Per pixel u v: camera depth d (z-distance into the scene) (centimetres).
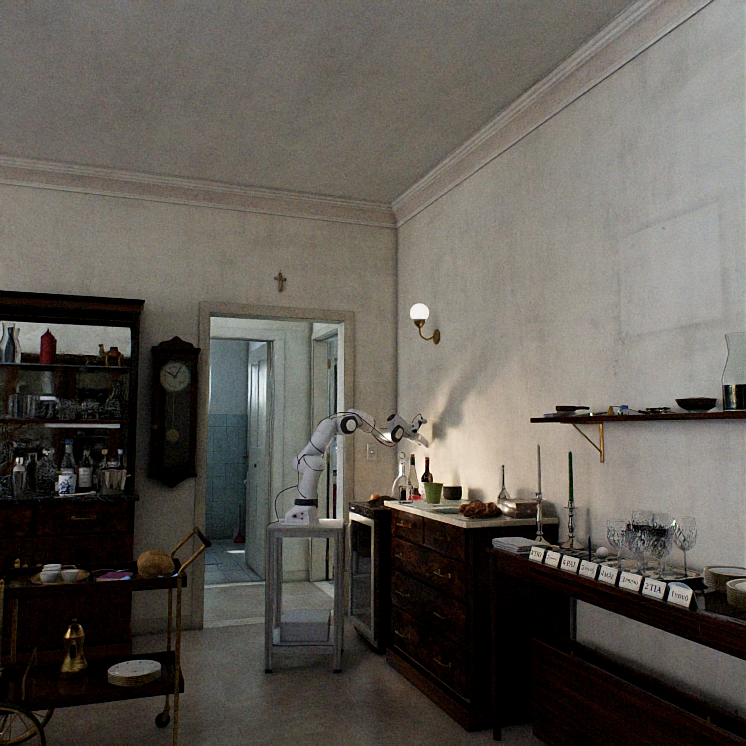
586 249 311.9
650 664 266.8
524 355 356.8
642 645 271.2
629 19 279.6
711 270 245.5
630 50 286.5
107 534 397.1
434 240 464.3
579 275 316.1
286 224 497.9
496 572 296.9
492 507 321.9
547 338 338.1
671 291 263.0
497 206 387.5
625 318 286.4
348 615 489.6
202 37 300.8
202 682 358.2
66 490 397.5
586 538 305.3
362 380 508.8
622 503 284.5
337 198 503.5
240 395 853.6
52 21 289.4
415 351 487.9
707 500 243.8
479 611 306.8
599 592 233.4
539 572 266.5
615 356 291.4
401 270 517.3
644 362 275.2
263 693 343.5
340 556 377.1
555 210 335.3
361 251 516.4
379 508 412.6
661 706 222.3
